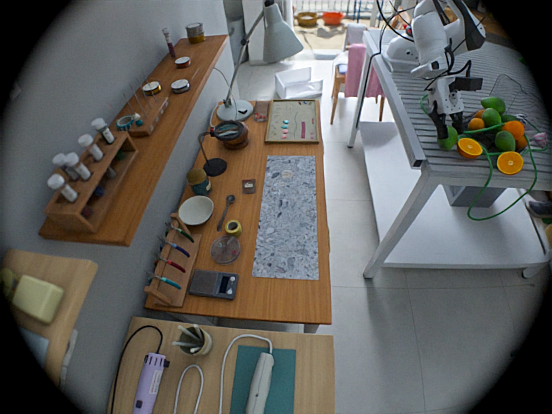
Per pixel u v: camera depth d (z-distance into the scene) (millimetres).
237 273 668
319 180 848
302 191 823
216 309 614
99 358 470
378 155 1612
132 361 528
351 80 1817
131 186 392
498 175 646
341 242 1512
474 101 859
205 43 743
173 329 571
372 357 1132
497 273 1312
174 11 736
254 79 2783
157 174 415
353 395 1042
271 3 664
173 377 507
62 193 329
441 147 686
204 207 792
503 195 1361
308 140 956
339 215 1629
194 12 883
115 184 387
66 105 393
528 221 1240
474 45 596
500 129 675
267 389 404
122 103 545
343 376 1094
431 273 1355
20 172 316
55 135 377
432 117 651
